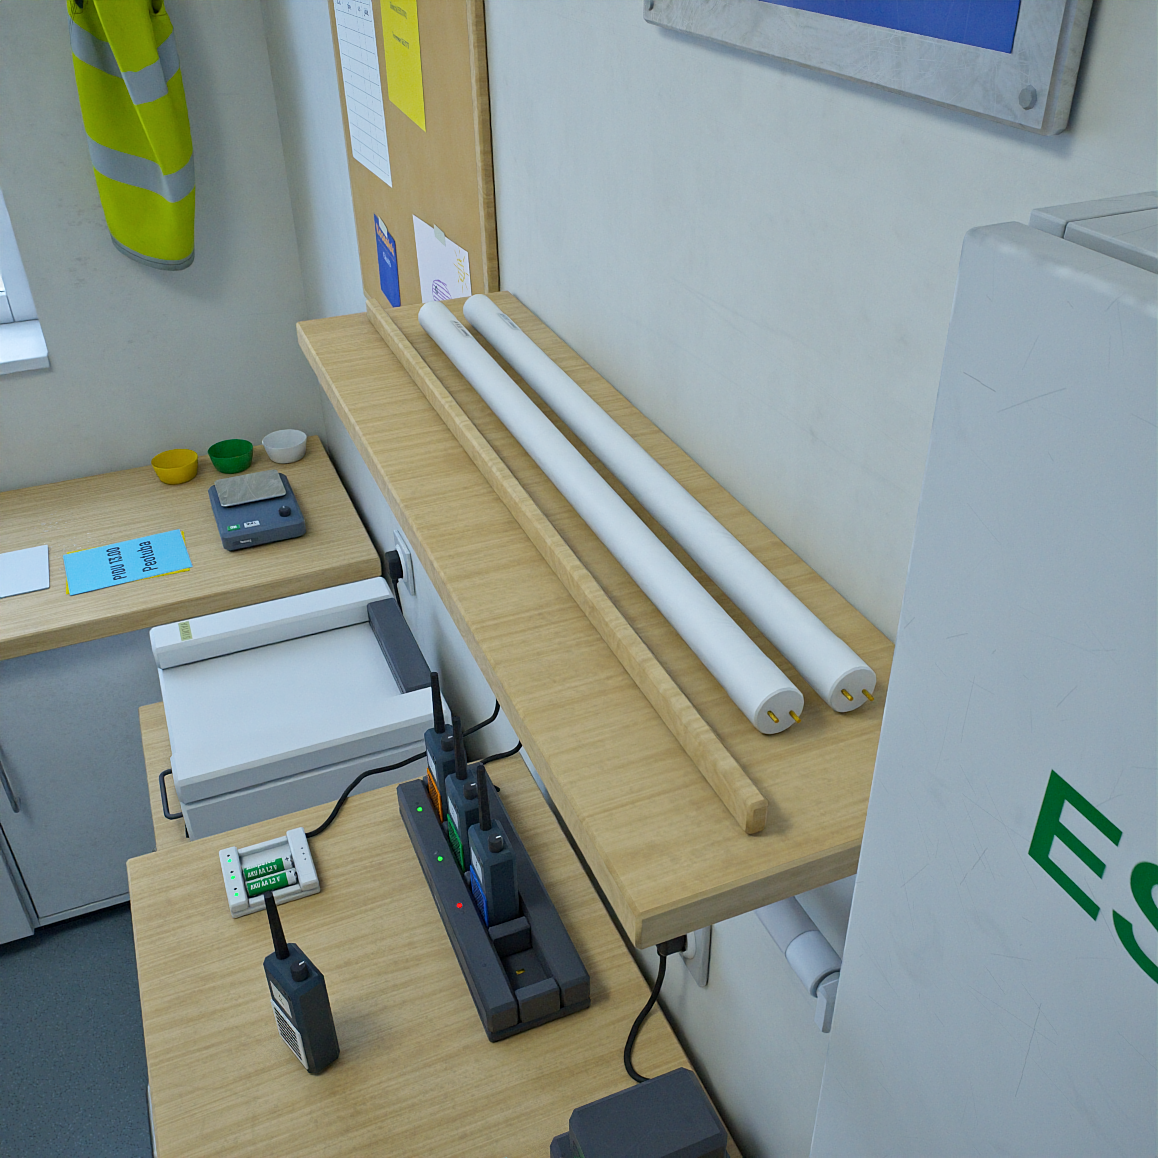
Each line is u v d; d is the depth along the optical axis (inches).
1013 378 10.14
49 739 79.44
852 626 23.94
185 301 88.25
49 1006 83.97
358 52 53.97
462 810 43.75
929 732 12.60
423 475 29.92
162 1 74.21
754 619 23.38
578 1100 38.85
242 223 86.95
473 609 24.70
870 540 23.64
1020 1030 12.25
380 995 42.51
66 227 82.48
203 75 80.91
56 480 91.43
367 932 44.96
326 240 76.53
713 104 25.62
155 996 42.63
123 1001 84.23
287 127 81.12
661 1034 40.93
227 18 79.70
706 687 22.31
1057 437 9.80
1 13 74.64
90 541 82.82
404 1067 40.00
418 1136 37.87
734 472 28.67
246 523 81.28
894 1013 14.77
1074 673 10.26
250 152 84.64
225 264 87.99
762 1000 34.72
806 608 22.88
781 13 21.62
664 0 25.68
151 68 73.57
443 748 46.28
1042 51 16.02
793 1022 32.90
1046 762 10.88
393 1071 39.88
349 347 37.52
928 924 13.51
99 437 91.01
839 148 21.65
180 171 77.60
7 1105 77.43
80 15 72.76
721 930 36.63
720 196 26.24
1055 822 10.92
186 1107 38.87
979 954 12.65
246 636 67.03
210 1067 40.13
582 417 30.66
